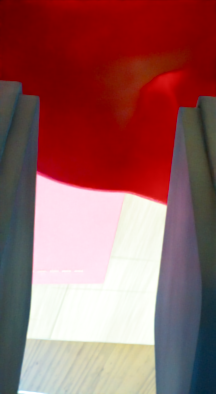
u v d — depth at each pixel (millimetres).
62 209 319
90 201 319
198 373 70
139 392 925
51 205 317
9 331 82
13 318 85
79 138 213
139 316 386
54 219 322
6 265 74
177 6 262
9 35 249
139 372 903
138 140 216
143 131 220
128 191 197
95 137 215
